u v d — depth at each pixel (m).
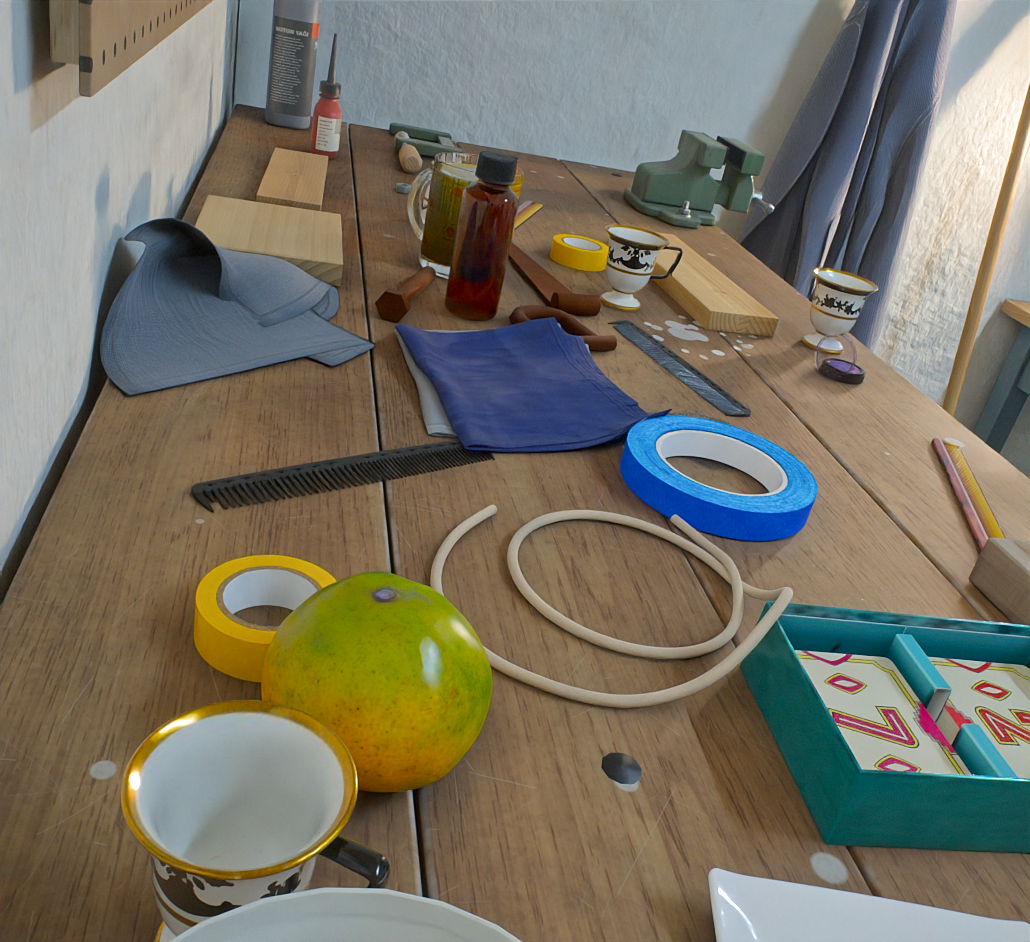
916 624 0.445
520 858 0.328
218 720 0.271
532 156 1.480
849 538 0.579
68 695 0.353
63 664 0.366
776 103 1.577
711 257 1.132
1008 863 0.370
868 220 1.595
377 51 1.444
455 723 0.320
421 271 0.822
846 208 1.597
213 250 0.726
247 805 0.282
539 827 0.341
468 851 0.326
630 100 1.538
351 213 0.998
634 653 0.434
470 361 0.684
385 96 1.476
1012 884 0.361
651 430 0.612
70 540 0.432
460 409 0.603
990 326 1.849
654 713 0.406
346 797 0.254
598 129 1.551
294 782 0.275
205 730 0.269
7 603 0.389
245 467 0.516
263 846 0.283
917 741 0.397
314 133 1.175
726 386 0.766
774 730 0.406
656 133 1.569
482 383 0.654
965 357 1.686
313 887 0.303
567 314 0.803
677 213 1.248
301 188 0.974
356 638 0.316
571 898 0.318
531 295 0.873
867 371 0.869
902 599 0.528
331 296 0.766
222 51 1.222
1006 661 0.461
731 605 0.490
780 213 1.636
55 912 0.280
